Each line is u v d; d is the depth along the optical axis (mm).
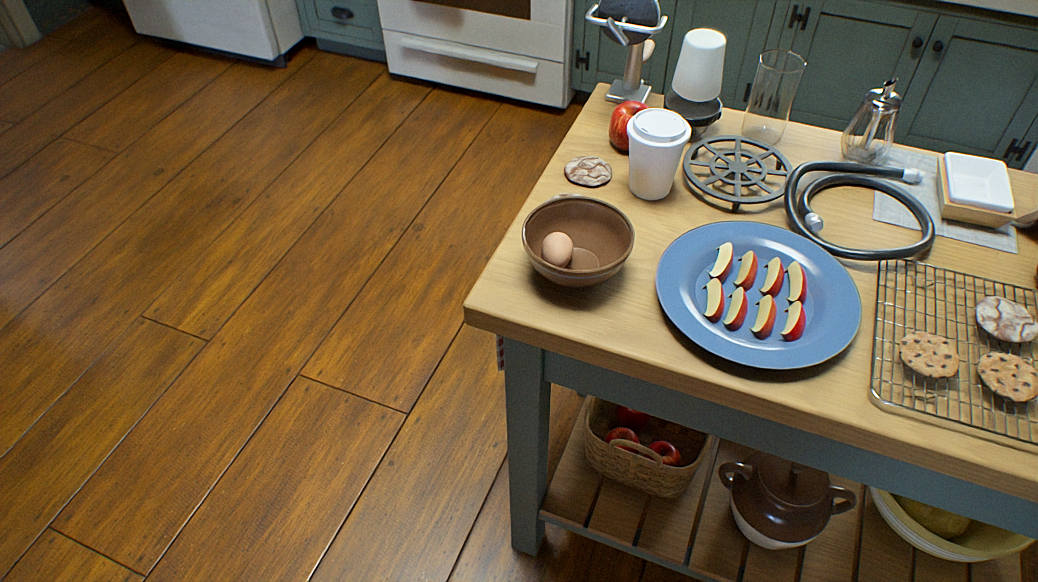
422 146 2635
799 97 2375
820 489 1225
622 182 1114
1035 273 964
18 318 2098
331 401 1876
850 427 816
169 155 2636
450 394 1884
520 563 1572
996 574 1291
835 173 1119
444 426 1817
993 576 1289
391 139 2671
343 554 1594
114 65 3105
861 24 2135
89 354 2000
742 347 858
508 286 967
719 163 1102
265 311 2097
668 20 2362
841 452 938
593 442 1358
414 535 1621
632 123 1030
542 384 1103
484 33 2586
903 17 2068
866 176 1085
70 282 2196
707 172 1127
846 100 2318
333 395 1889
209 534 1631
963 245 1004
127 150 2665
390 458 1758
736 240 989
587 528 1395
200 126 2761
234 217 2388
